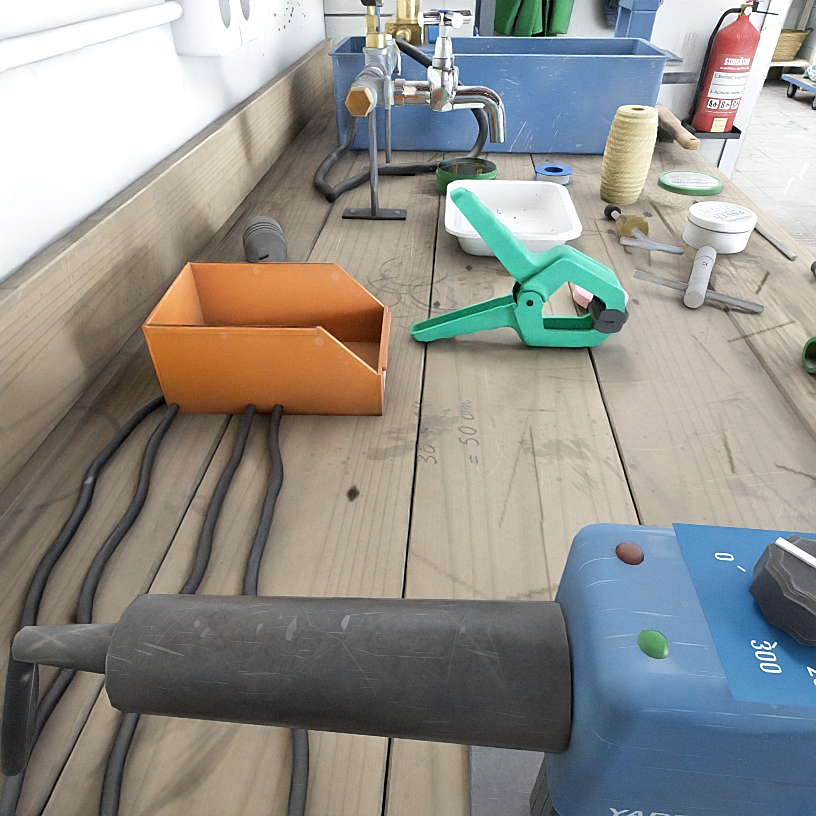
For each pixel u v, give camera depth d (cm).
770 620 13.0
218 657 15.5
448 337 51.3
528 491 38.2
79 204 48.3
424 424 43.4
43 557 33.4
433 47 89.8
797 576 12.7
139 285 53.9
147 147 58.6
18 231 41.6
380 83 61.1
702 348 51.2
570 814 15.8
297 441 42.0
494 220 44.7
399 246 68.2
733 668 12.4
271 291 48.8
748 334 53.0
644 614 13.4
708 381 47.5
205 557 33.4
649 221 73.8
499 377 48.0
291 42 107.1
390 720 15.0
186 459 40.6
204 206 67.2
